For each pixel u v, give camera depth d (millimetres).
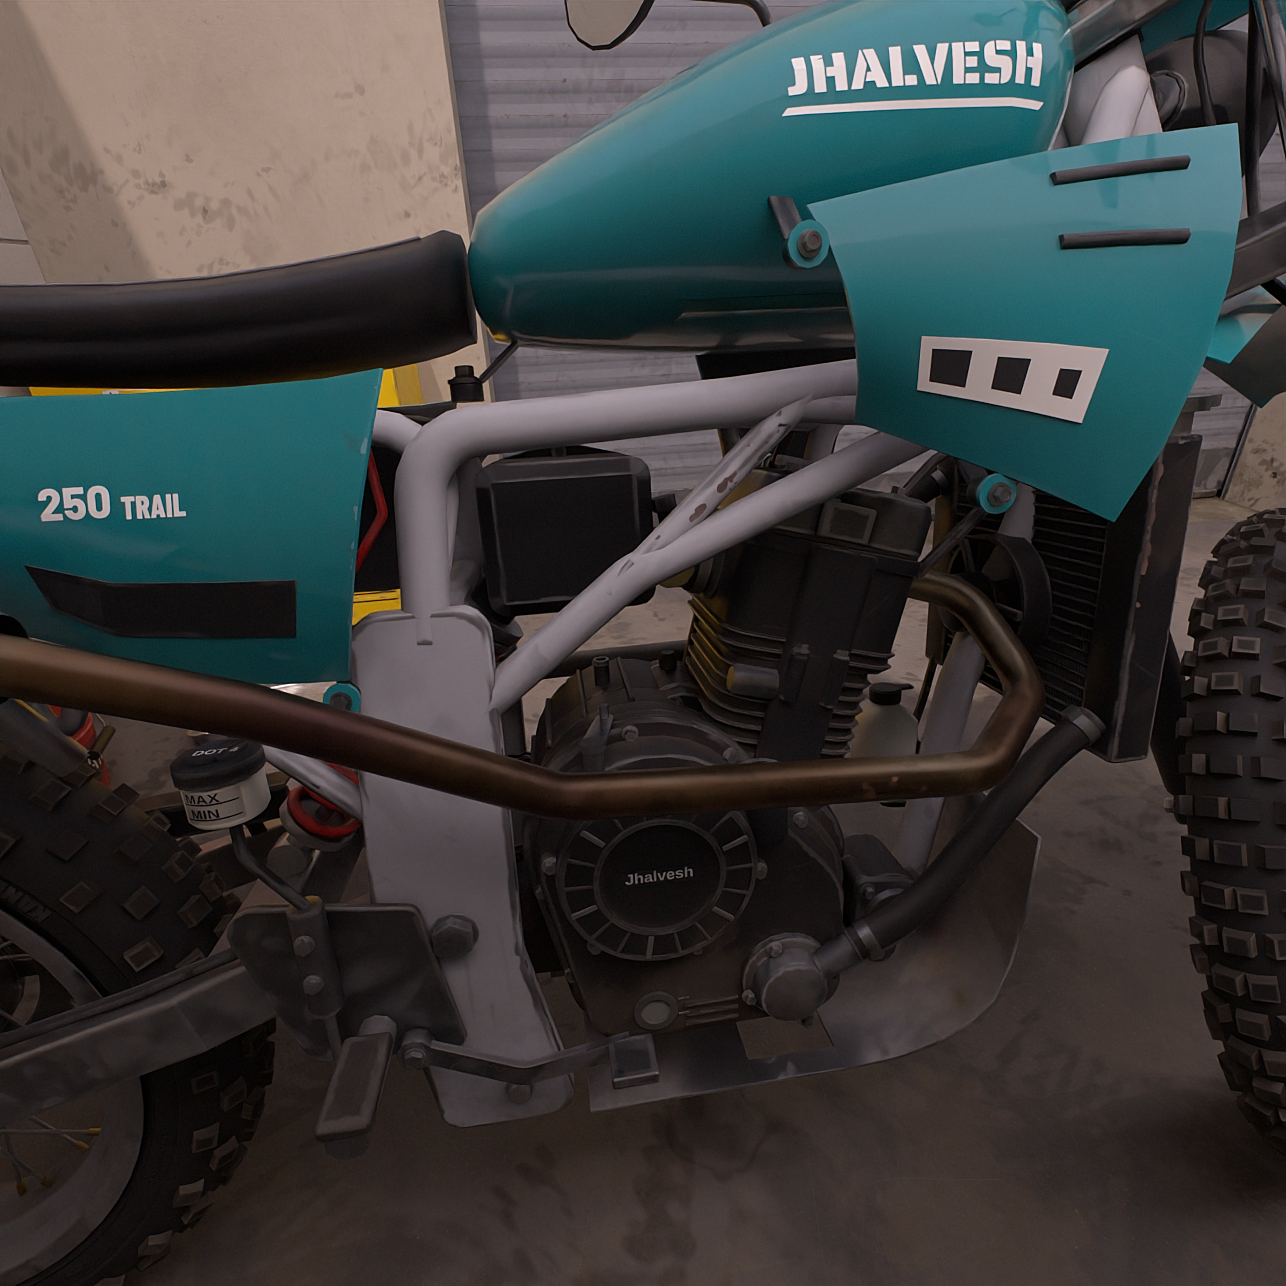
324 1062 889
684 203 386
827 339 497
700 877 486
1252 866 555
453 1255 708
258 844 692
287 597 380
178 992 478
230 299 381
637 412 407
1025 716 482
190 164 1670
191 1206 625
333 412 354
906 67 360
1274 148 2233
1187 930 1016
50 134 1609
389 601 1870
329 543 366
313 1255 712
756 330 467
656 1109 825
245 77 1613
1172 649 752
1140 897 1071
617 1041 491
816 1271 687
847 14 371
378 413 419
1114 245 336
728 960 528
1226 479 2768
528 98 1900
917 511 507
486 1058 482
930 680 748
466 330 469
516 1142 799
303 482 359
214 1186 687
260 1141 810
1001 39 361
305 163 1701
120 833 555
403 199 1763
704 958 525
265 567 373
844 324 470
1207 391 2583
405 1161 786
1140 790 1285
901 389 366
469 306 480
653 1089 602
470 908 479
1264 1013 560
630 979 521
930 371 356
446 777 368
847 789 422
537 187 405
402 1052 480
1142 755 517
